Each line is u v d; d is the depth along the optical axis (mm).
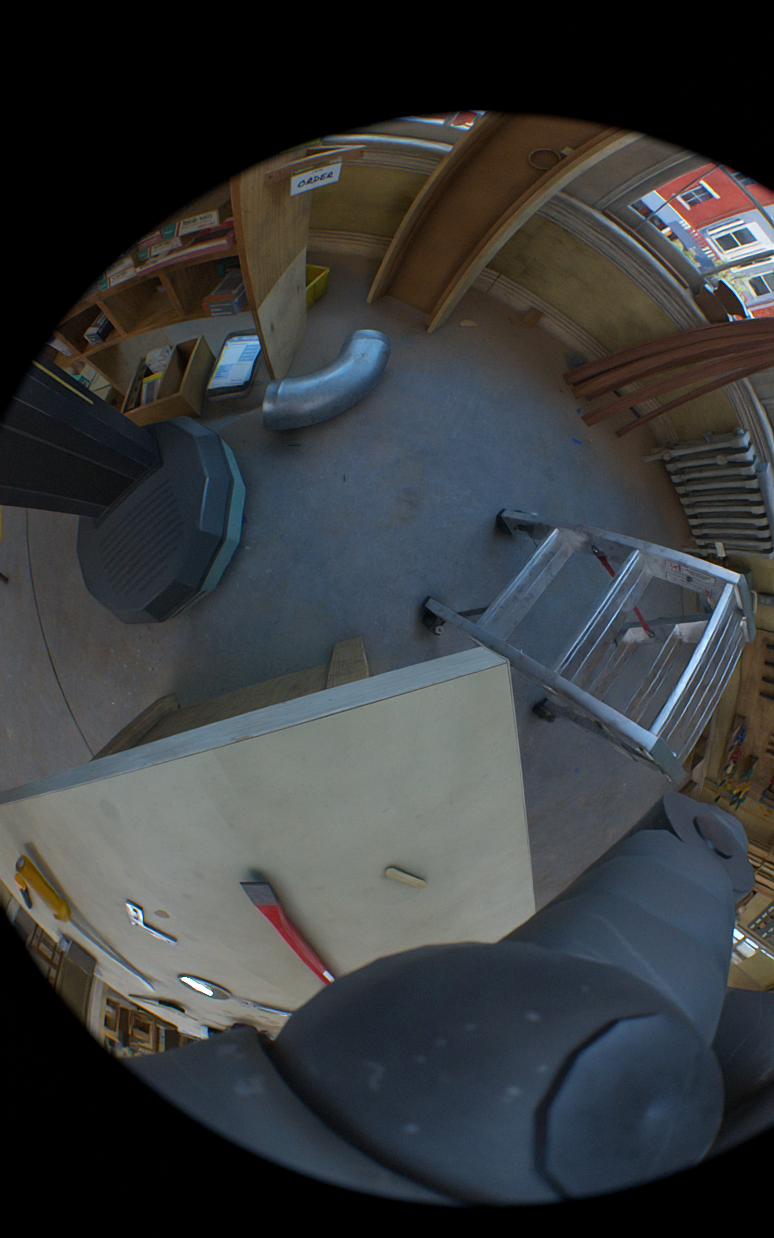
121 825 92
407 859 199
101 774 86
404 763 179
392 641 1001
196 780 123
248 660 805
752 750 1706
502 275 597
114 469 228
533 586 837
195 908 126
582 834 1790
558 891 1929
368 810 176
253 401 572
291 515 760
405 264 436
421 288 547
